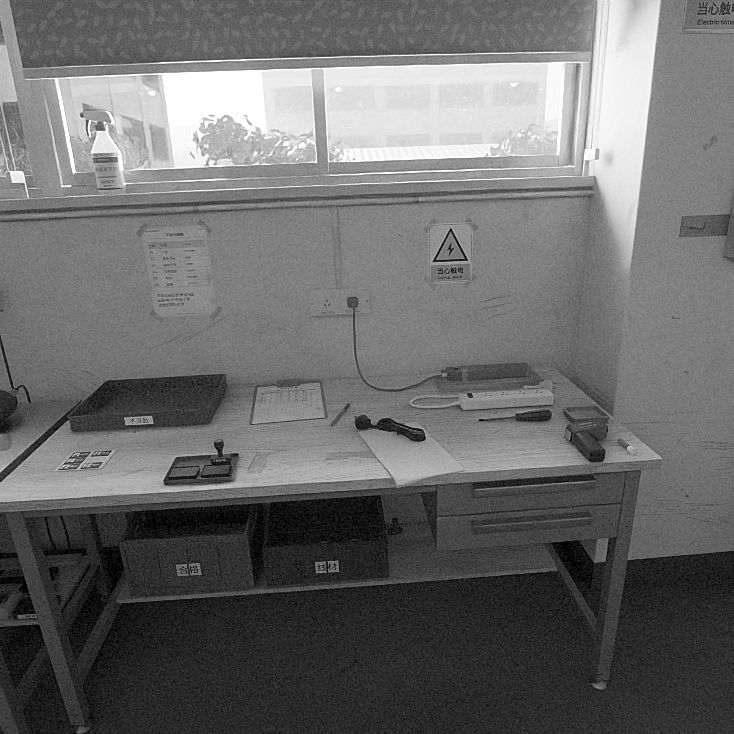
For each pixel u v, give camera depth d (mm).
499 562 1865
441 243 1826
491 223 1816
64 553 2126
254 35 1544
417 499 2149
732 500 1888
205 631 1862
